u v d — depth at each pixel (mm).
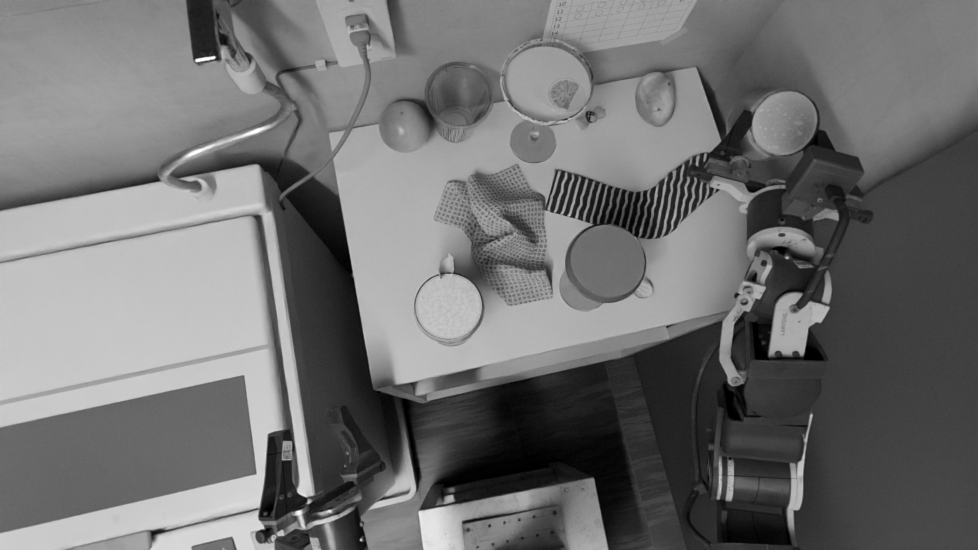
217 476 759
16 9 323
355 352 1357
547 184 903
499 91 910
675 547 1634
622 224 883
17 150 783
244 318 809
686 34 872
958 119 614
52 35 607
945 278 616
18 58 627
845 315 782
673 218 890
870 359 752
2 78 650
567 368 1636
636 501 1658
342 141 714
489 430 1685
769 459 564
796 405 521
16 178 847
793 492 573
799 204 509
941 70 622
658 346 1515
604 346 1252
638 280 715
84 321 799
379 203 884
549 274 870
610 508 1650
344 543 625
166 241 830
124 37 632
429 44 759
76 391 777
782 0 841
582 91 762
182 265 823
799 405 520
